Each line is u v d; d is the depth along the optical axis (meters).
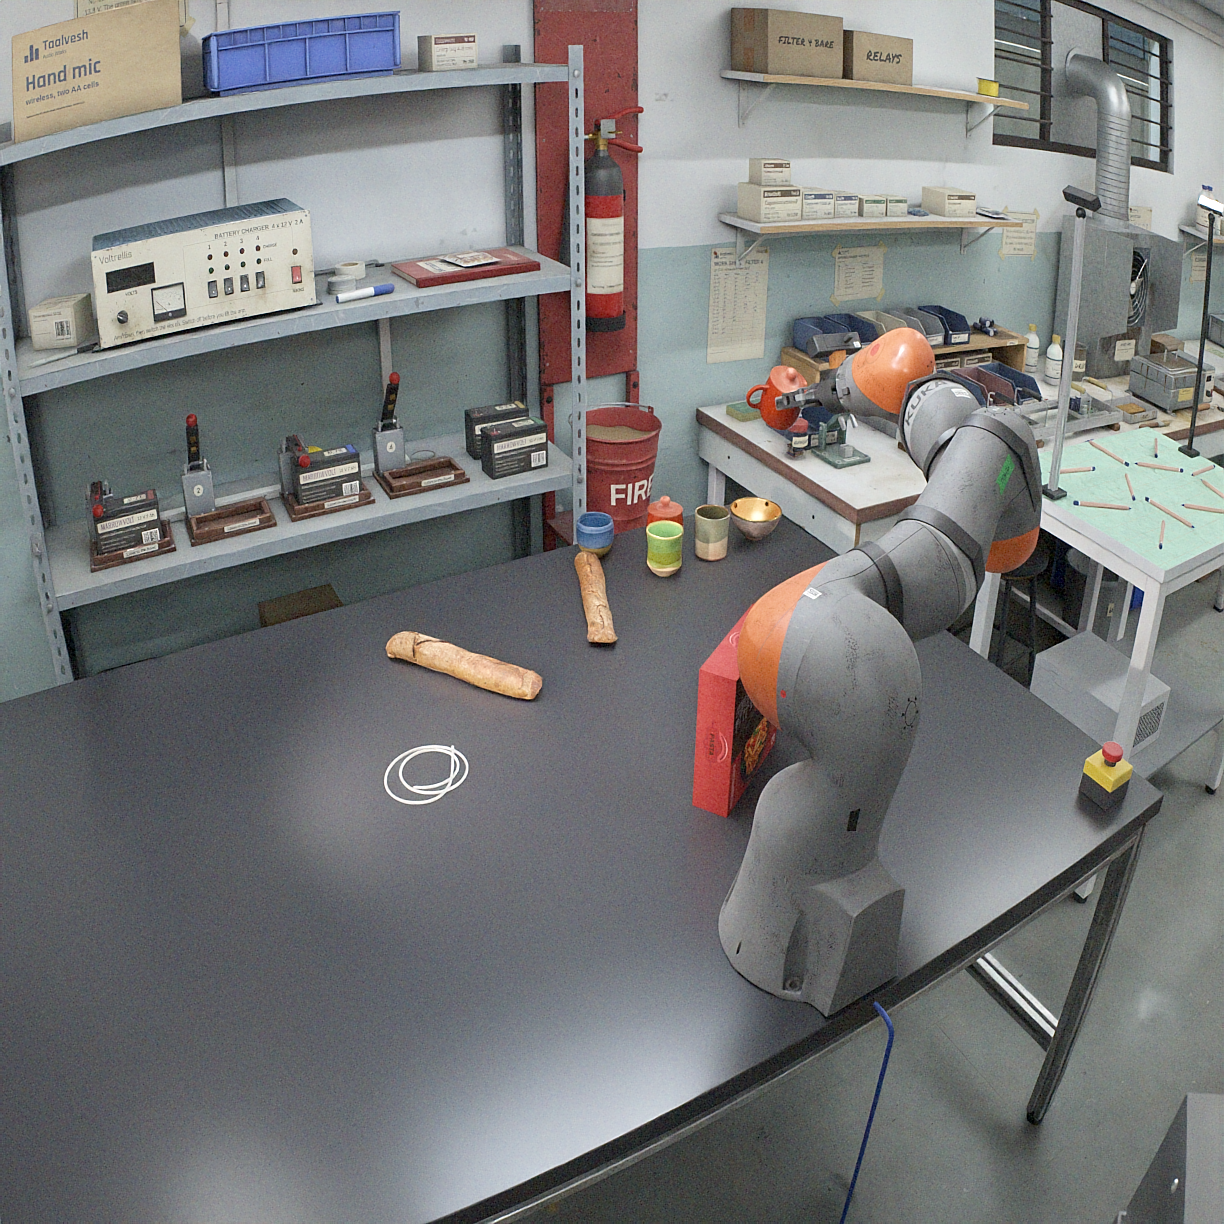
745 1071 1.215
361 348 2.535
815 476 2.633
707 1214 1.863
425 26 2.294
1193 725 2.712
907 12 2.868
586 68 2.503
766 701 1.227
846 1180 1.903
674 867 1.523
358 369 2.552
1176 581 2.152
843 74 2.689
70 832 1.564
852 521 2.488
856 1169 1.372
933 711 1.838
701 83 2.672
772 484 2.796
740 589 2.224
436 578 2.872
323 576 2.714
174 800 1.643
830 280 3.111
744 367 3.084
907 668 1.158
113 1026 1.244
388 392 2.328
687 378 3.007
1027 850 1.517
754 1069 1.222
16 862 1.494
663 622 2.112
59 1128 1.093
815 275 3.079
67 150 2.016
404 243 2.484
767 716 1.249
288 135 2.252
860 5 2.788
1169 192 3.776
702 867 1.521
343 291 2.199
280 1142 1.120
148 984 1.311
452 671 1.938
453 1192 1.077
